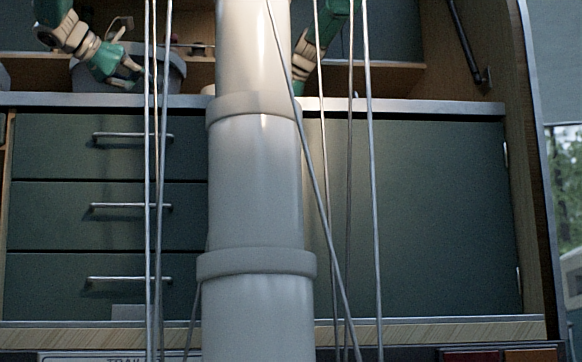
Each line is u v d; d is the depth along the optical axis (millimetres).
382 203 1497
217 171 1133
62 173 1434
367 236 1475
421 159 1532
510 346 1333
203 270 1091
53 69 2034
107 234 1414
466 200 1521
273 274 1062
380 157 1522
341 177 1501
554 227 1432
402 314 1443
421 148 1538
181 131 1485
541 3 2968
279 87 1170
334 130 1525
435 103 1559
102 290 1386
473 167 1541
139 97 1483
